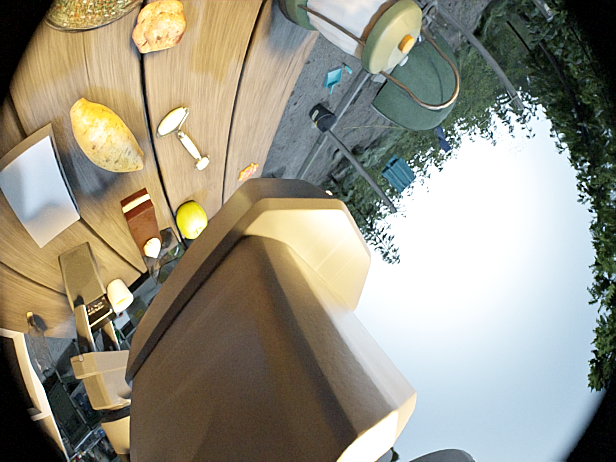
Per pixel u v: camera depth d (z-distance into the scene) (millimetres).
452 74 2371
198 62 153
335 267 53
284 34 207
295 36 224
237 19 138
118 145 106
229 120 287
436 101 2936
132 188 196
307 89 1619
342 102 2413
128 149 122
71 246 114
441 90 2703
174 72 137
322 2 120
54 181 53
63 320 109
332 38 159
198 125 237
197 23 108
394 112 3263
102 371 81
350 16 118
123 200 188
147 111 152
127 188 186
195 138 252
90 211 134
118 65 72
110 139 94
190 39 119
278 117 402
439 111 3146
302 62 294
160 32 66
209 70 176
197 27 113
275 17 169
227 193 490
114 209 180
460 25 771
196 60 149
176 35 79
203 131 256
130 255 274
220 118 266
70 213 89
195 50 136
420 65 2327
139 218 204
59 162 57
